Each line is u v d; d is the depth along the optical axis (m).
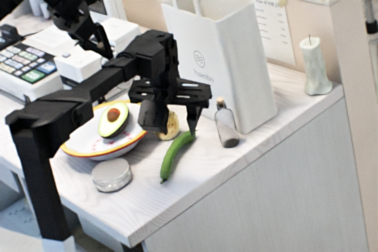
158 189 1.643
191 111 1.516
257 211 1.740
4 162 1.936
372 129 1.921
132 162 1.756
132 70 1.348
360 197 1.955
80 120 1.199
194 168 1.675
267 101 1.748
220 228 1.683
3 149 1.954
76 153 1.744
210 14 1.825
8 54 2.280
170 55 1.440
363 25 1.817
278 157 1.741
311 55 1.756
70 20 1.446
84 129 1.875
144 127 1.438
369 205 1.982
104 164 1.717
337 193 1.893
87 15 1.412
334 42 1.776
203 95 1.492
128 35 2.029
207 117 1.838
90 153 1.729
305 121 1.768
